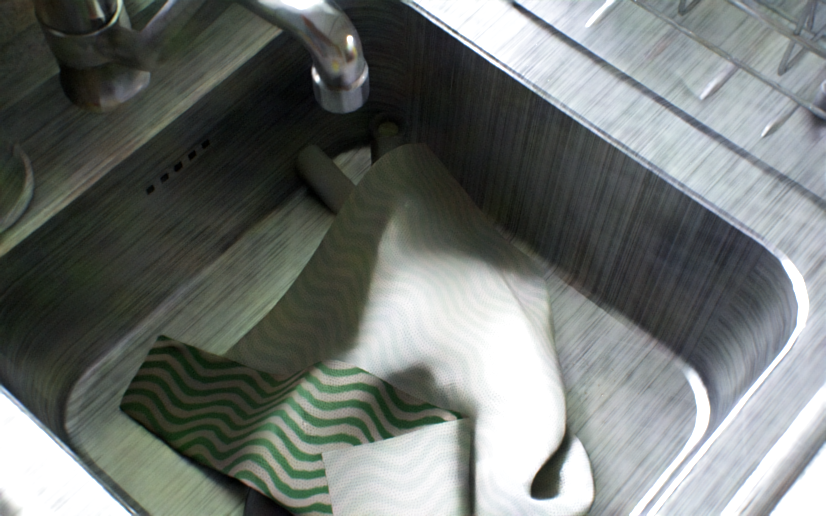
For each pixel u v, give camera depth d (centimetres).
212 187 81.6
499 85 77.8
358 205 82.3
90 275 76.7
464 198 87.9
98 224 74.5
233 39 77.2
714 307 77.2
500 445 75.1
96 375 82.5
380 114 84.4
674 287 78.7
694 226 73.3
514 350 78.2
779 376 65.6
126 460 79.5
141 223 77.7
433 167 86.1
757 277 72.1
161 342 83.6
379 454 75.8
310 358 81.6
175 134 75.3
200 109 75.9
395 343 76.9
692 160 72.7
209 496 78.3
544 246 86.4
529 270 86.2
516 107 78.1
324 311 82.8
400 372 77.0
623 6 79.6
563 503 71.6
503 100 78.6
